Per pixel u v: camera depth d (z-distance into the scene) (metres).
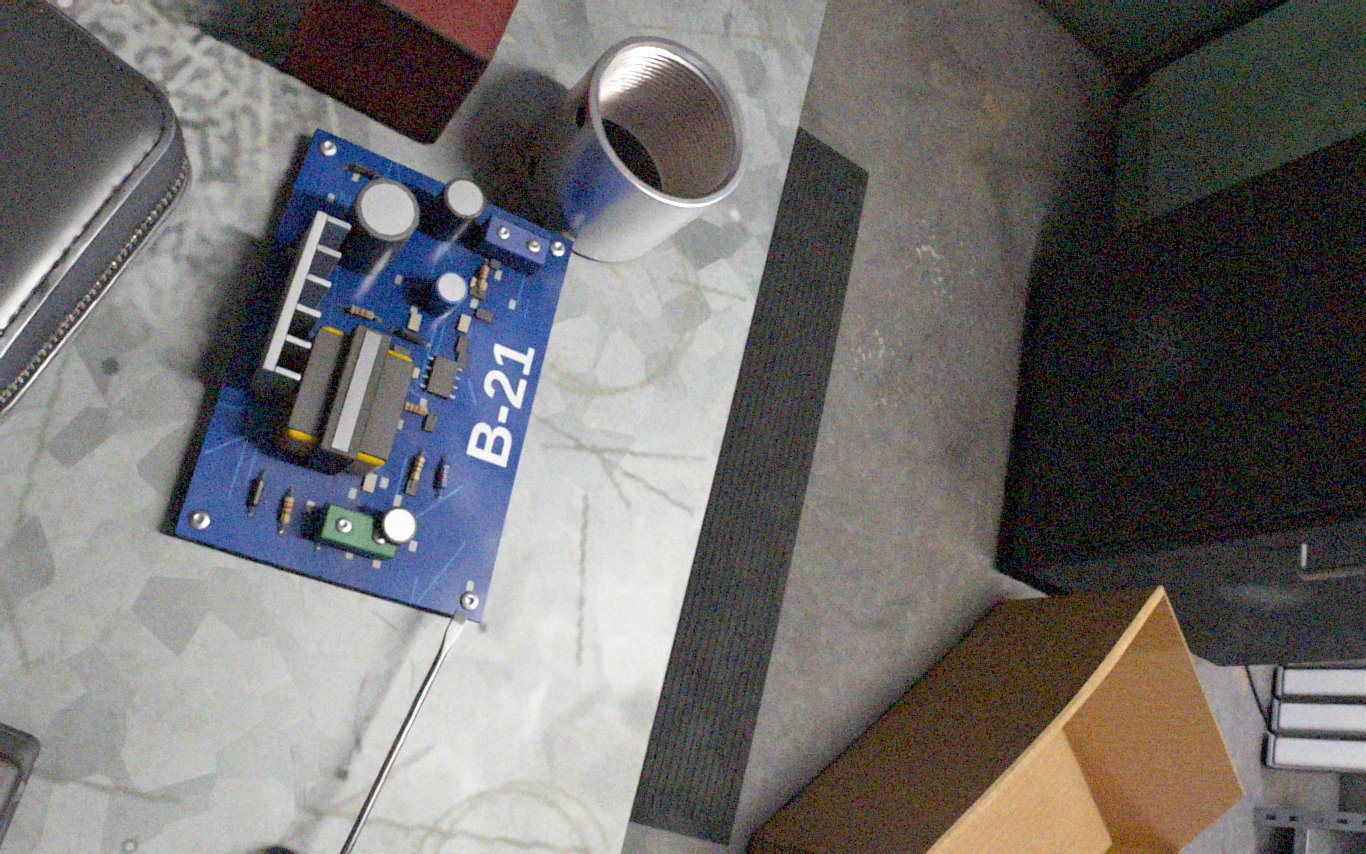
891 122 1.686
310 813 0.248
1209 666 1.877
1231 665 1.758
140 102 0.235
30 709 0.219
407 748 0.265
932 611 1.510
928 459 1.568
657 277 0.339
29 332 0.216
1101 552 1.419
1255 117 1.716
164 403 0.250
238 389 0.253
